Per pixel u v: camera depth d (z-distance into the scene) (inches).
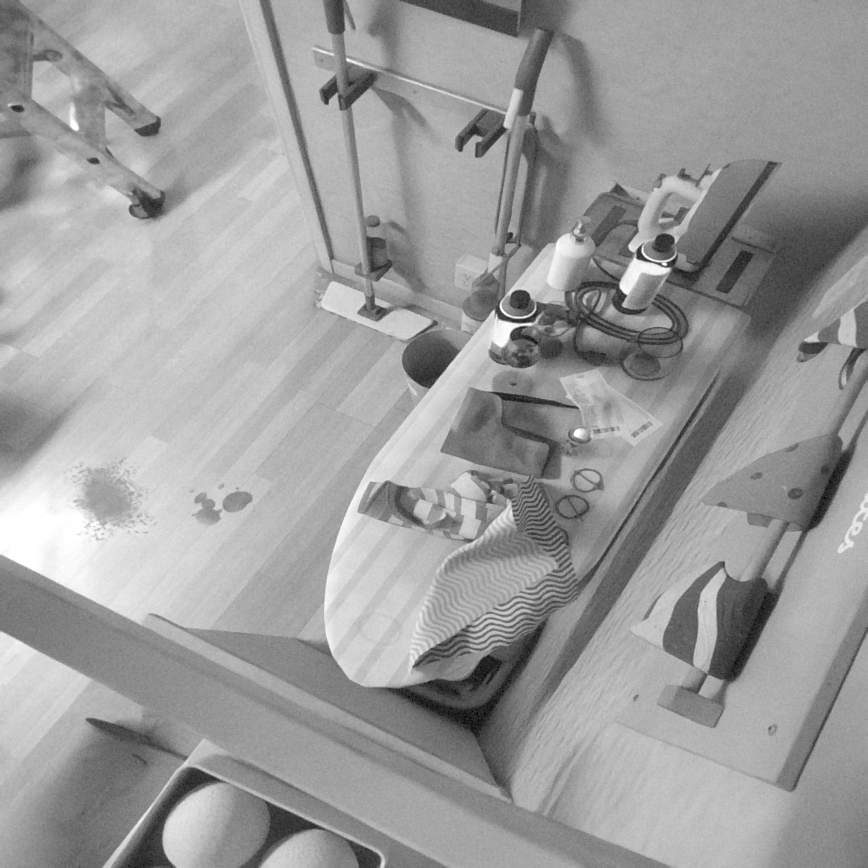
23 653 74.16
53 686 72.90
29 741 70.86
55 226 95.90
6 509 80.28
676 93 46.21
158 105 104.69
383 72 55.35
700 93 45.44
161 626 40.94
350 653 41.17
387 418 84.97
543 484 45.01
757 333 63.87
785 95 43.02
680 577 33.69
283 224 96.23
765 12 39.05
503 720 56.55
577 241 45.72
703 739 18.67
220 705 7.30
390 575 42.96
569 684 41.68
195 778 23.19
